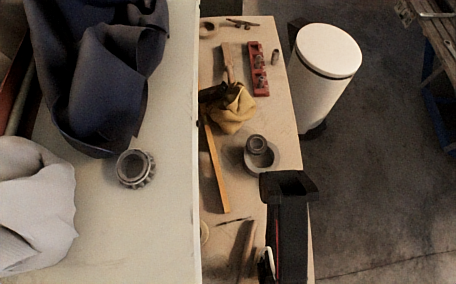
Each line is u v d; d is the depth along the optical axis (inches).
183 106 14.95
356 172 62.54
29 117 14.97
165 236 12.29
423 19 43.04
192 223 12.56
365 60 76.66
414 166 63.06
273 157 30.51
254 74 35.19
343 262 54.34
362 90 71.98
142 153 13.22
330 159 63.82
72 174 12.44
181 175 13.45
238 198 29.86
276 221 16.50
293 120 33.58
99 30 10.74
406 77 74.89
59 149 13.93
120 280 11.37
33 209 8.11
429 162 63.49
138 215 12.65
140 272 11.58
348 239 56.35
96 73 9.48
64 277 11.23
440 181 61.29
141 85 12.26
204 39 38.70
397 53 78.96
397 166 63.09
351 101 70.37
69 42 13.14
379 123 67.91
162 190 13.15
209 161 31.47
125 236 12.22
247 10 83.91
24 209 7.64
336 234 56.90
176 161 13.73
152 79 15.69
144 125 14.50
